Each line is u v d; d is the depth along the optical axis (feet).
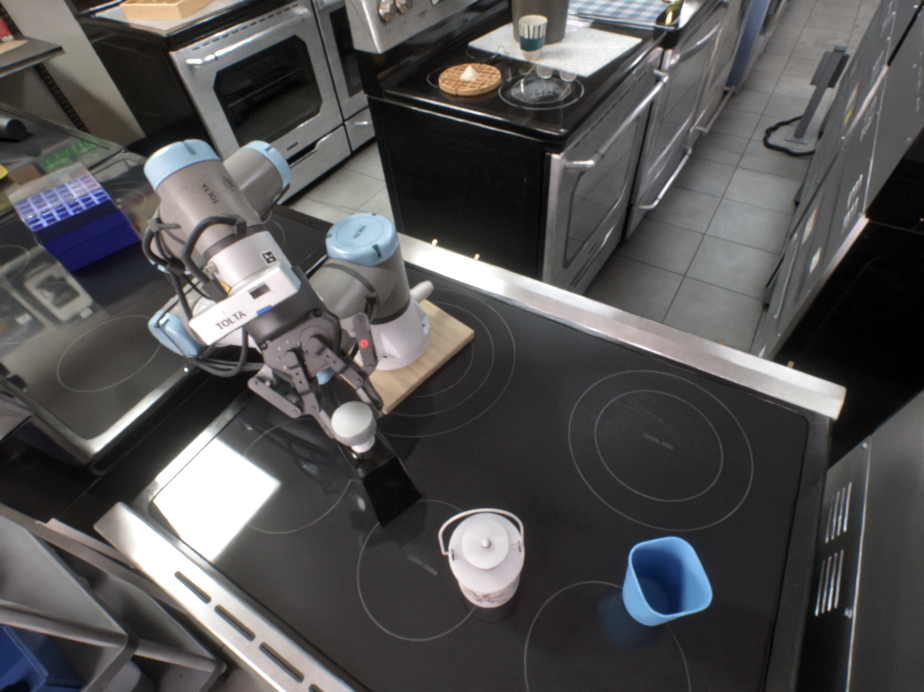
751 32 9.451
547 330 2.519
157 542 1.887
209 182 1.396
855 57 7.702
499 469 2.039
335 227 2.004
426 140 4.671
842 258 3.326
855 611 1.710
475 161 4.505
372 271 1.932
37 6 7.981
